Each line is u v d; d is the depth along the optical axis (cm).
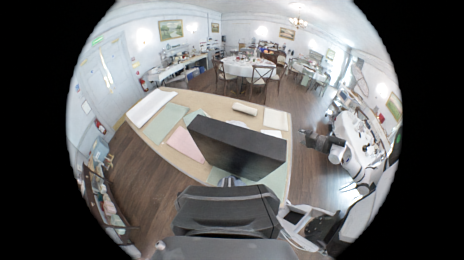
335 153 25.2
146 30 120.5
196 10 221.2
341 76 335.8
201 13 255.3
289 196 89.8
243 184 21.2
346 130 66.8
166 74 199.3
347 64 248.6
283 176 45.1
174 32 213.5
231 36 472.0
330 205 62.9
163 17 136.8
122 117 160.1
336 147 26.7
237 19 373.3
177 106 80.3
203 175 45.9
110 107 114.6
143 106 86.3
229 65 181.1
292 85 303.2
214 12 306.8
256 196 7.7
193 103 87.8
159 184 93.2
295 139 149.8
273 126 69.5
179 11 166.9
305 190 91.2
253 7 243.2
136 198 66.8
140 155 116.7
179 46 271.7
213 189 9.1
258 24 367.9
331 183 87.0
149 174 99.2
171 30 197.6
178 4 134.4
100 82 63.8
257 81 185.9
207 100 90.8
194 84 282.6
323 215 16.8
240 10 299.6
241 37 461.1
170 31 196.9
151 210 63.9
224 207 6.4
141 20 81.6
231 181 13.8
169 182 98.3
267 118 74.8
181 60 236.7
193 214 5.0
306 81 249.1
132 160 106.5
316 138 38.6
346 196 59.2
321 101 248.1
